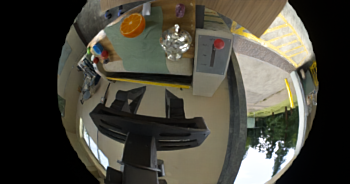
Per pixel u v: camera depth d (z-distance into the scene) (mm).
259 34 216
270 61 1070
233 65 725
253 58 1208
